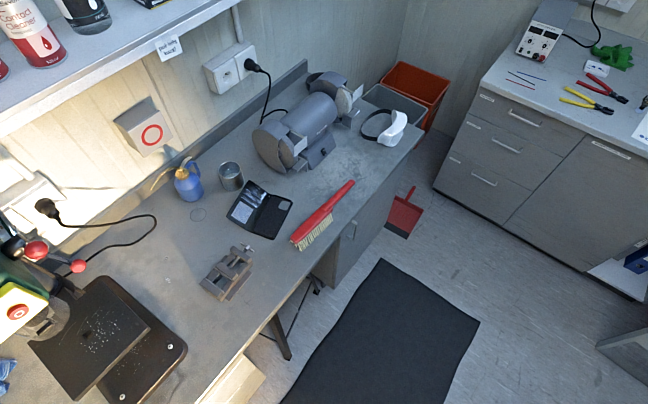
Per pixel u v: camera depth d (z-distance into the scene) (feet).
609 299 6.072
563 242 5.798
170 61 3.180
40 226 3.008
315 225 3.389
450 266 6.364
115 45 2.137
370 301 5.961
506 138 5.147
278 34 4.154
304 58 4.811
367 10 5.529
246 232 3.550
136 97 3.096
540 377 5.386
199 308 3.126
